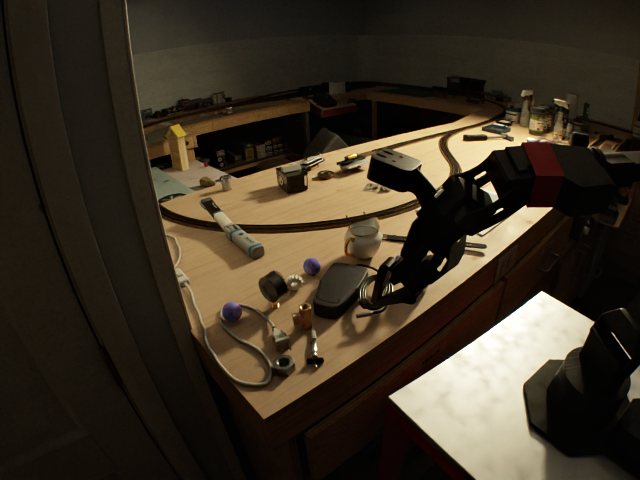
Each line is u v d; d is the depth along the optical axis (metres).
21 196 0.405
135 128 0.475
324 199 1.153
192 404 0.730
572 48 2.467
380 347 0.622
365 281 0.725
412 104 3.168
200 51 3.062
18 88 0.353
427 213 0.386
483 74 3.239
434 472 1.364
